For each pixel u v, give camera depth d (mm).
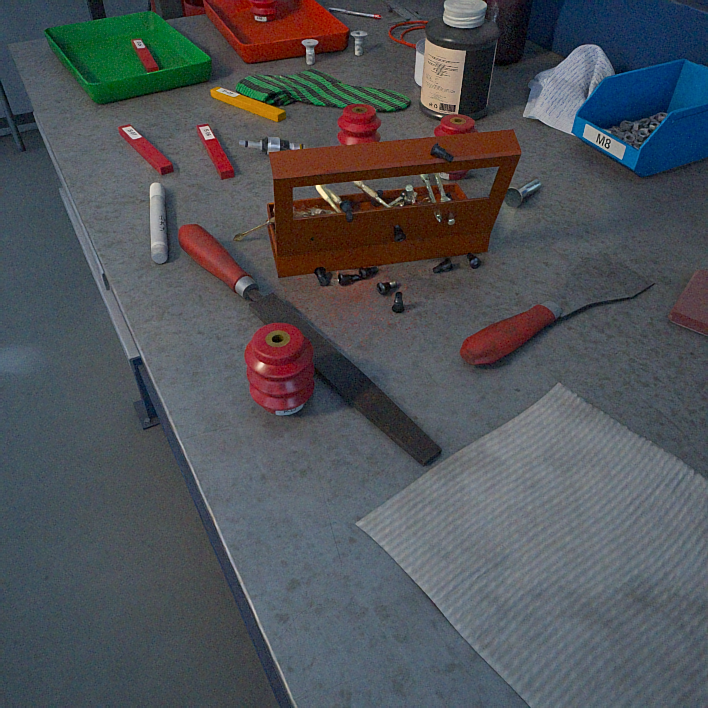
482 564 394
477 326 550
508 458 451
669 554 399
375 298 575
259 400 467
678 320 548
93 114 832
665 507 424
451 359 521
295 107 852
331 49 983
